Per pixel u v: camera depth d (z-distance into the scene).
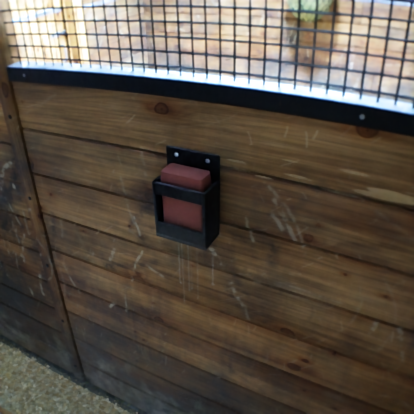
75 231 1.450
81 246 1.476
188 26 4.328
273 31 3.909
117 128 1.122
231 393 1.464
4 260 1.827
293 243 1.020
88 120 1.160
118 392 1.906
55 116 1.218
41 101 1.215
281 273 1.085
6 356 2.174
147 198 1.196
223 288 1.223
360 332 1.045
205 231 1.024
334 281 1.011
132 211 1.254
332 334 1.097
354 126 0.801
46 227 1.529
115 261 1.420
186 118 0.997
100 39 4.075
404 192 0.812
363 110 0.769
